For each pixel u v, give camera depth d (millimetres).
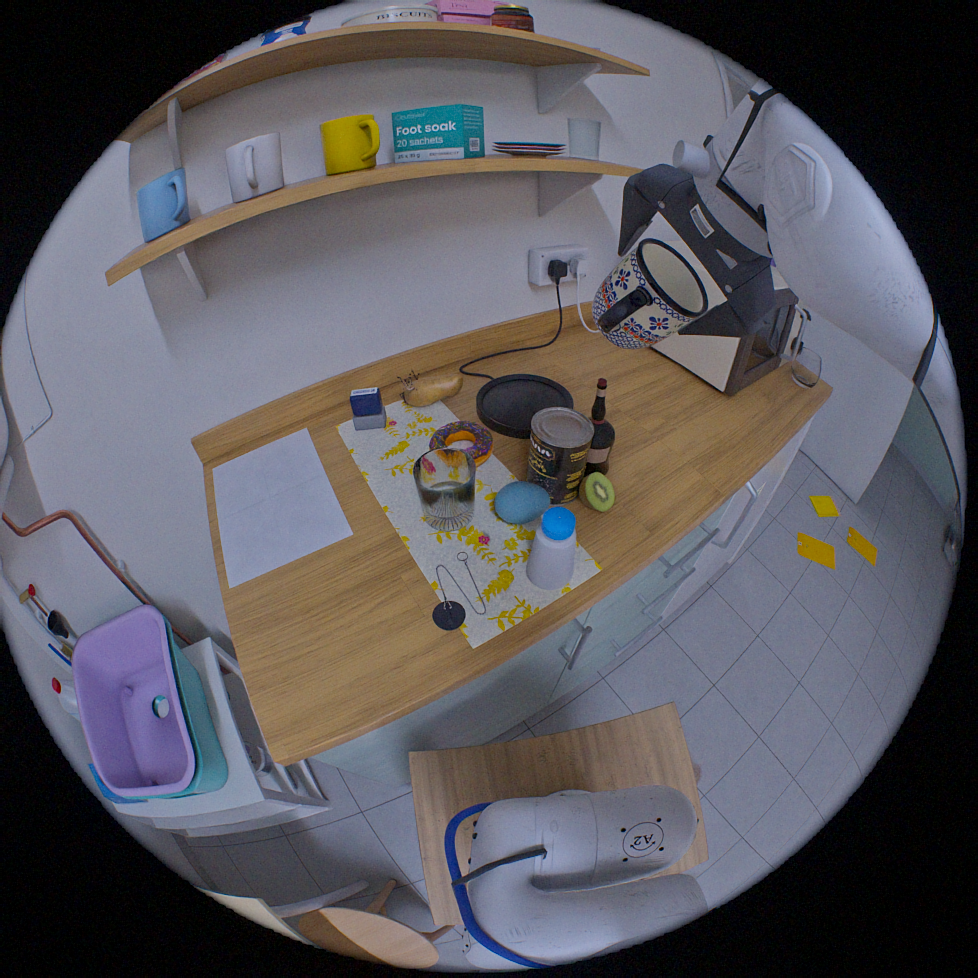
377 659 474
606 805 224
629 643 942
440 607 514
